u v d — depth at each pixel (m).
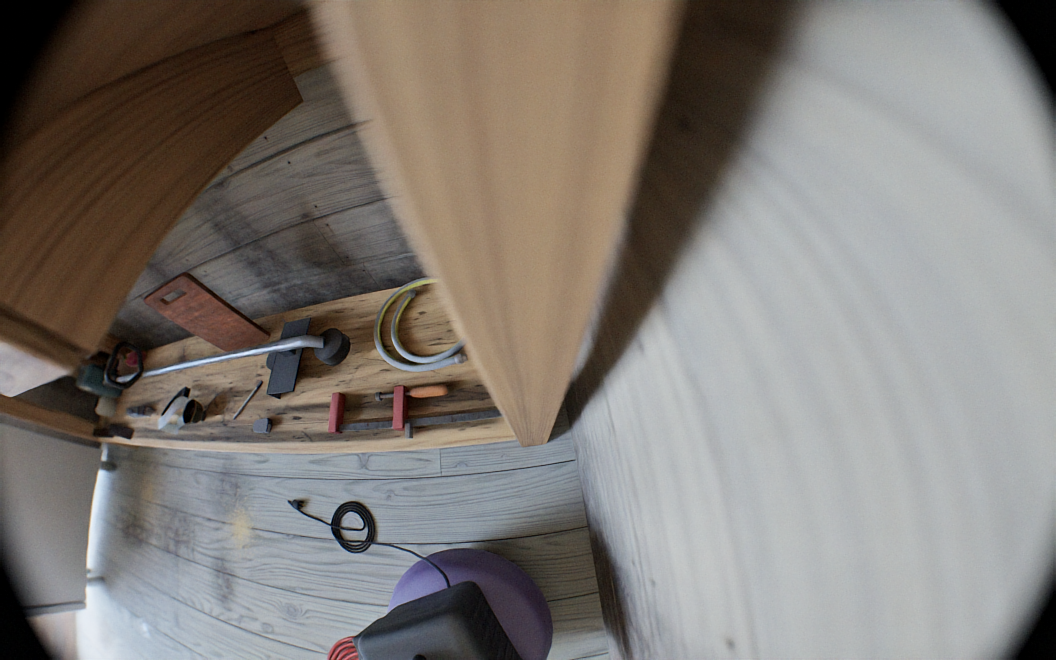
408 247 0.775
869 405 0.055
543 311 0.134
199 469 0.638
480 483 0.692
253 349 0.521
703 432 0.158
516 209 0.079
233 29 0.113
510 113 0.053
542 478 0.698
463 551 0.501
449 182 0.067
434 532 0.626
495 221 0.082
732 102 0.085
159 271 0.510
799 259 0.079
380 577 0.556
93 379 0.405
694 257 0.147
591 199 0.079
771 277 0.094
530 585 0.462
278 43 0.199
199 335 0.521
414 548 0.603
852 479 0.058
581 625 0.509
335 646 0.431
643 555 0.265
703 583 0.146
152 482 0.568
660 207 0.172
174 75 0.088
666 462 0.211
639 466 0.272
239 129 0.188
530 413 0.339
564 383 0.245
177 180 0.129
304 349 0.640
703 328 0.150
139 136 0.080
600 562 0.505
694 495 0.168
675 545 0.192
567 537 0.623
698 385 0.168
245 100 0.184
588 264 0.107
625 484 0.325
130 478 0.548
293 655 0.396
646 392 0.243
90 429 0.400
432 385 0.571
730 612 0.112
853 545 0.052
